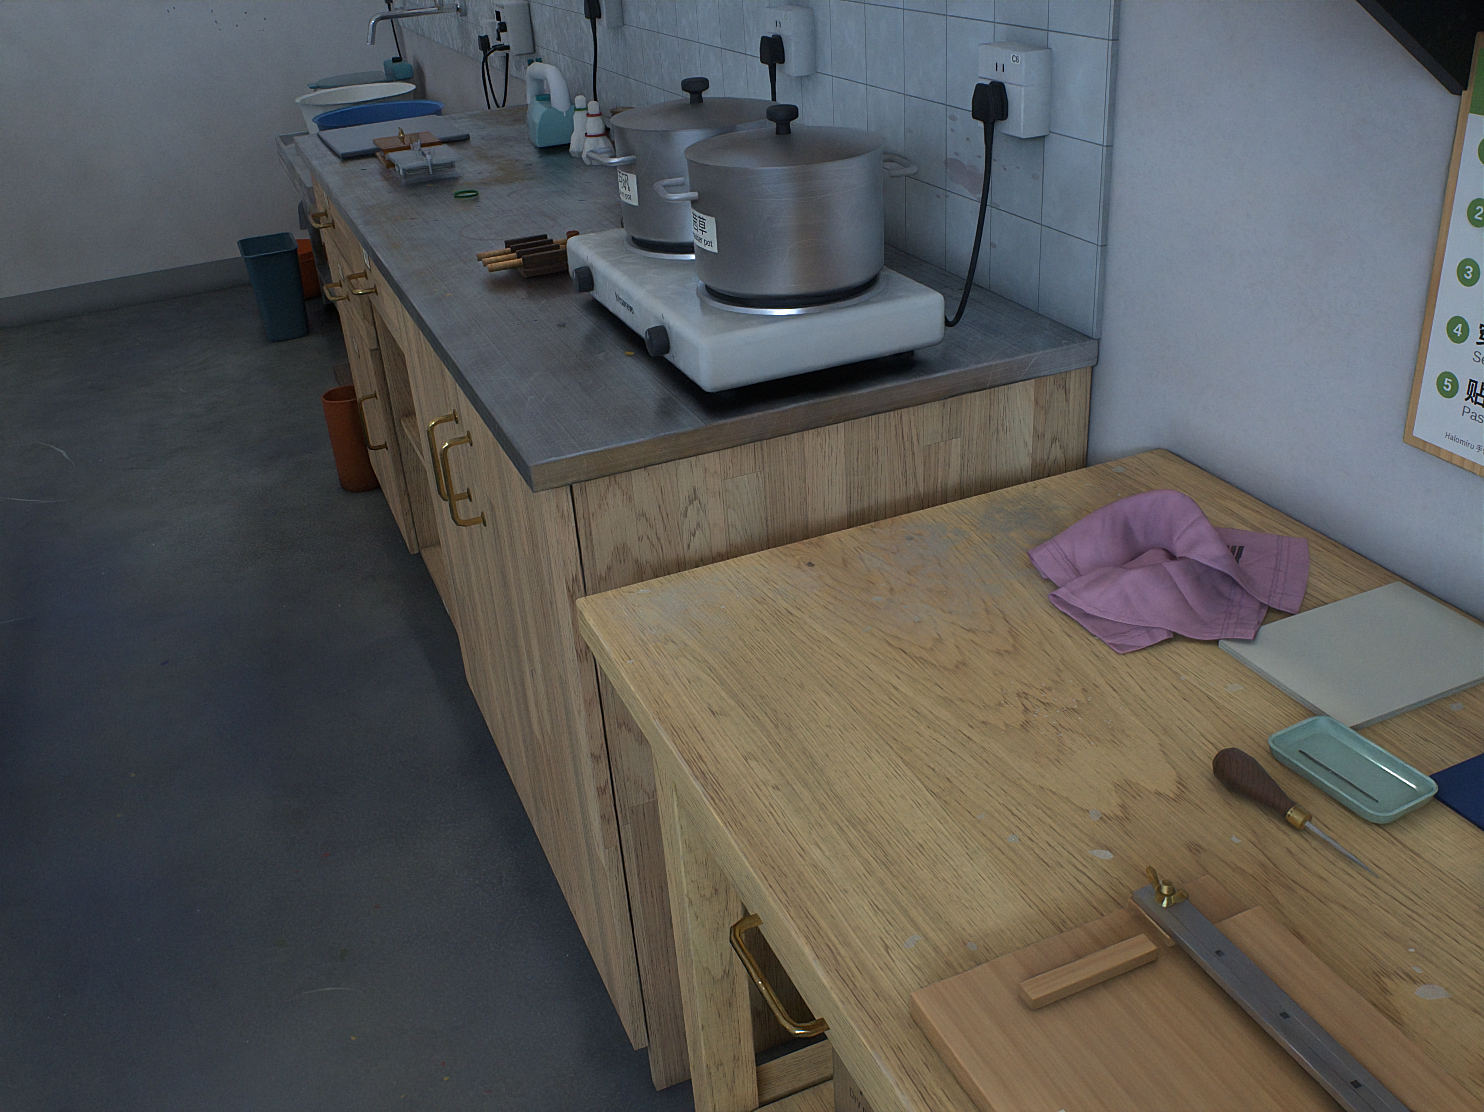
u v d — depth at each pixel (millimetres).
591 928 1660
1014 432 1412
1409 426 1028
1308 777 854
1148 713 938
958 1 1470
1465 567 1024
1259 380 1188
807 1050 1453
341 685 2487
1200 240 1216
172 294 4942
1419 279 999
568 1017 1736
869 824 852
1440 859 787
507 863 2014
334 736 2340
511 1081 1649
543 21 3046
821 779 897
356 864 2032
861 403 1309
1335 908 758
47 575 2970
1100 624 1040
